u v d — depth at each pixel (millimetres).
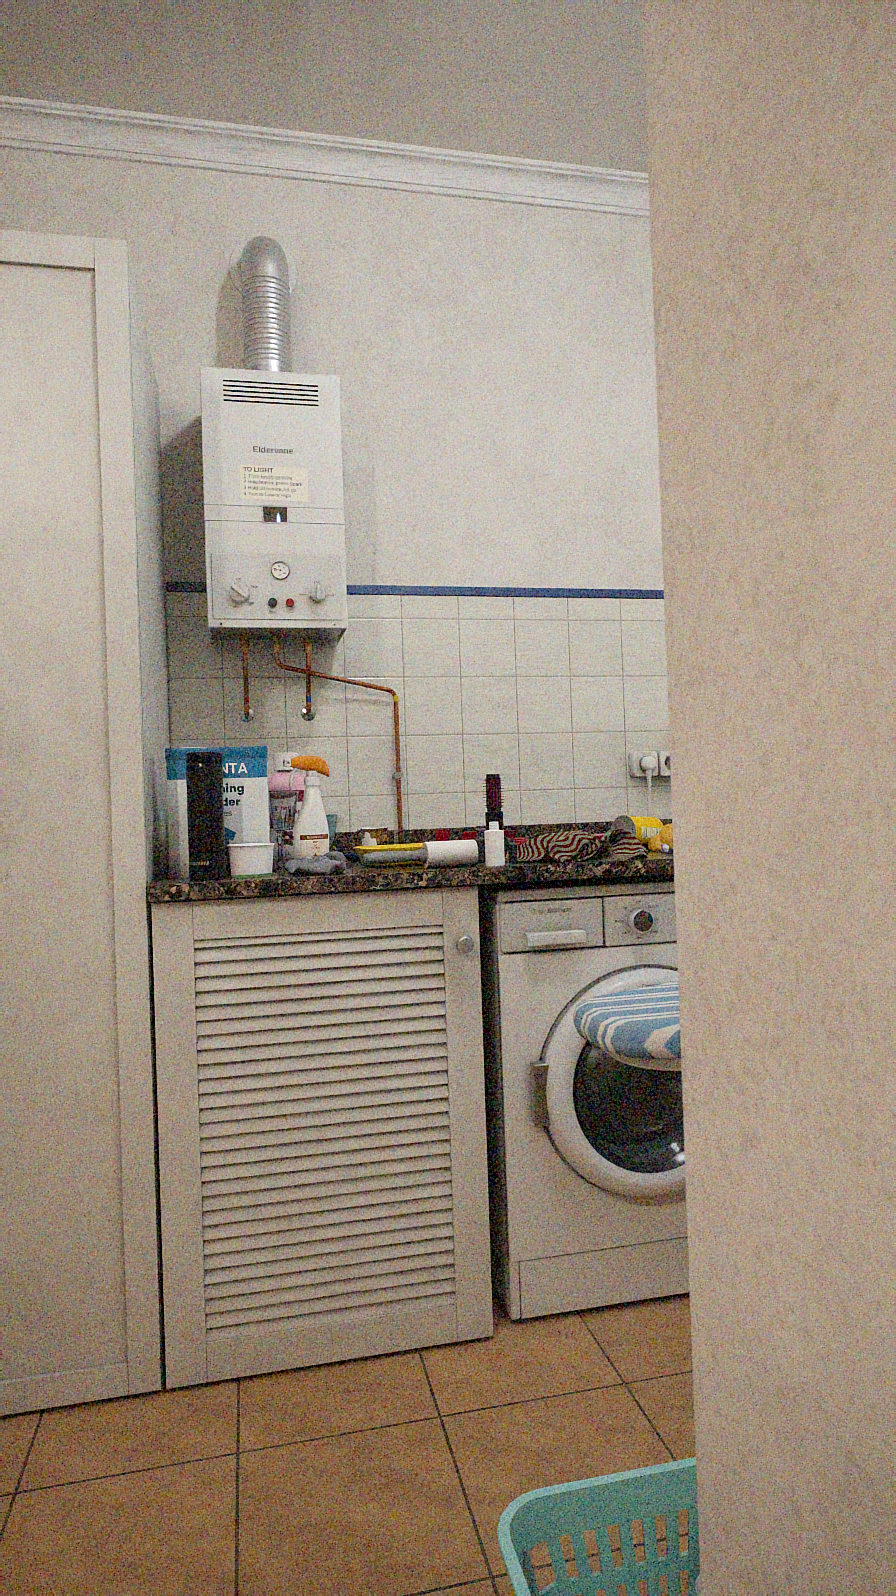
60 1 1886
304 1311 1677
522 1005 1803
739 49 377
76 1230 1602
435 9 1935
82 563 1624
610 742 2477
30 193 2193
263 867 1716
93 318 1635
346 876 1685
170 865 1764
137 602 1637
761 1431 394
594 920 1834
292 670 2236
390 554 2363
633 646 2497
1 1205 1577
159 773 1937
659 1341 1733
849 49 311
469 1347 1734
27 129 2176
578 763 2457
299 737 2301
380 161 2347
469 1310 1739
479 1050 1753
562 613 2455
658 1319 1805
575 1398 1577
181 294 2264
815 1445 355
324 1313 1691
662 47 442
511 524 2433
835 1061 336
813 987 347
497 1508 1338
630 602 2497
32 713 1602
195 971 1649
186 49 2015
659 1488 885
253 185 2306
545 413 2459
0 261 1600
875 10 298
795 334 346
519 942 1800
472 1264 1742
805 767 348
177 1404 1597
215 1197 1654
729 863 405
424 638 2374
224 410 2050
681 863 450
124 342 1638
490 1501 1352
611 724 2479
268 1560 1260
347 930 1705
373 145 2311
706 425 413
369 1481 1400
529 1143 1801
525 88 2159
